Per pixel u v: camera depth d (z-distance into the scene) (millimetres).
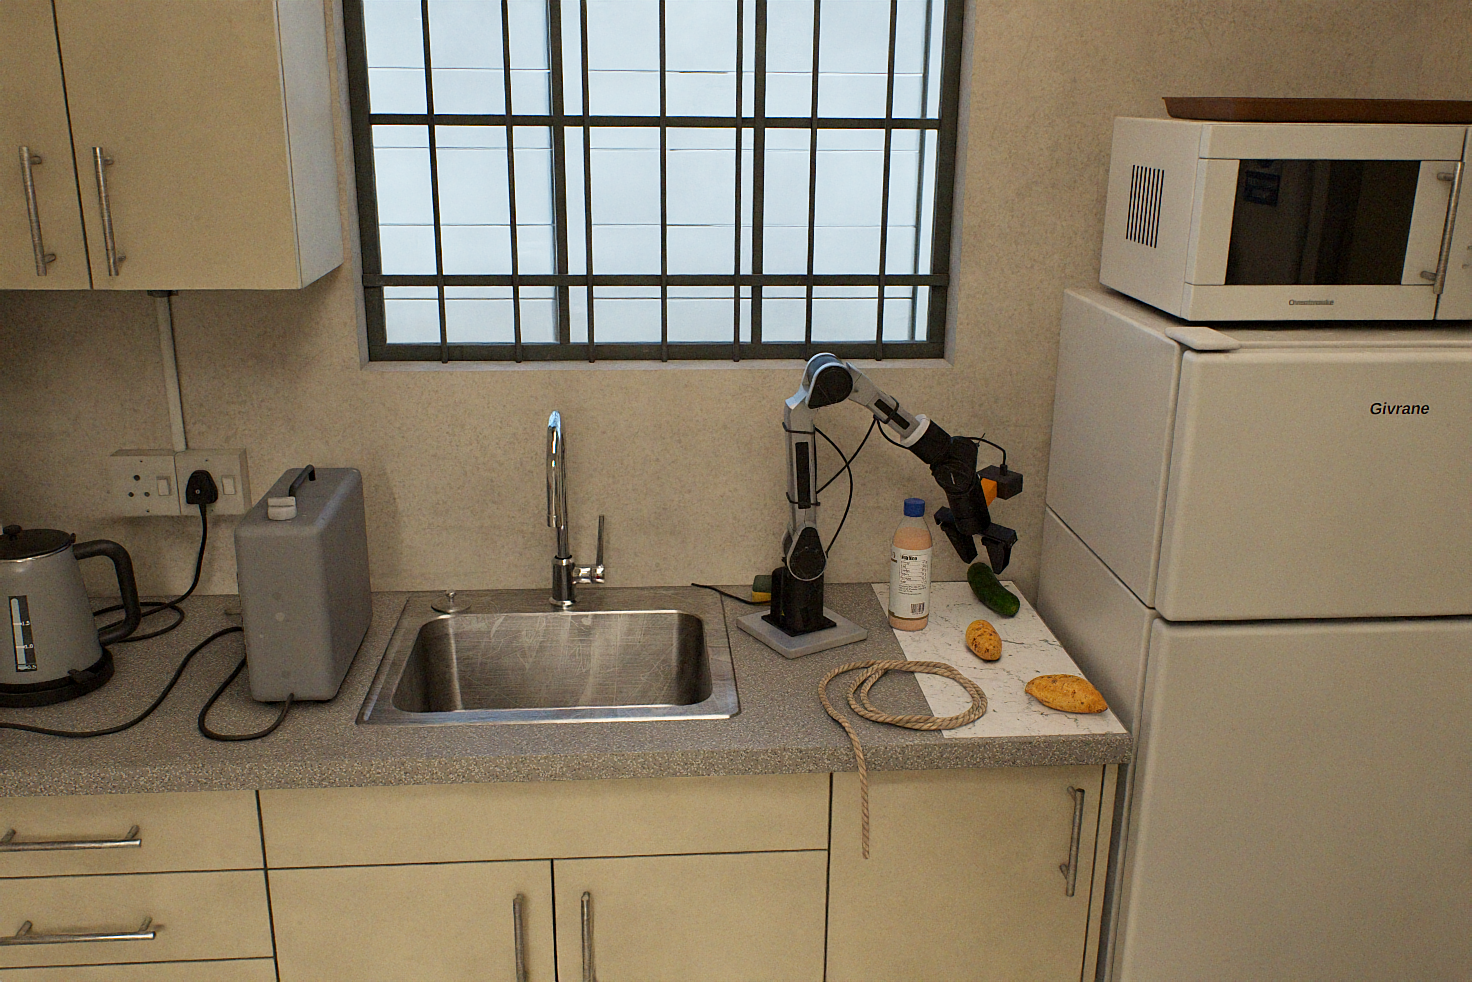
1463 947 1929
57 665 1856
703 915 1872
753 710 1860
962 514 2094
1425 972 1938
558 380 2192
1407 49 2137
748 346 2282
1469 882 1895
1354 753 1814
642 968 1891
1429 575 1740
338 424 2185
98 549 1895
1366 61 2138
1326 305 1761
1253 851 1850
